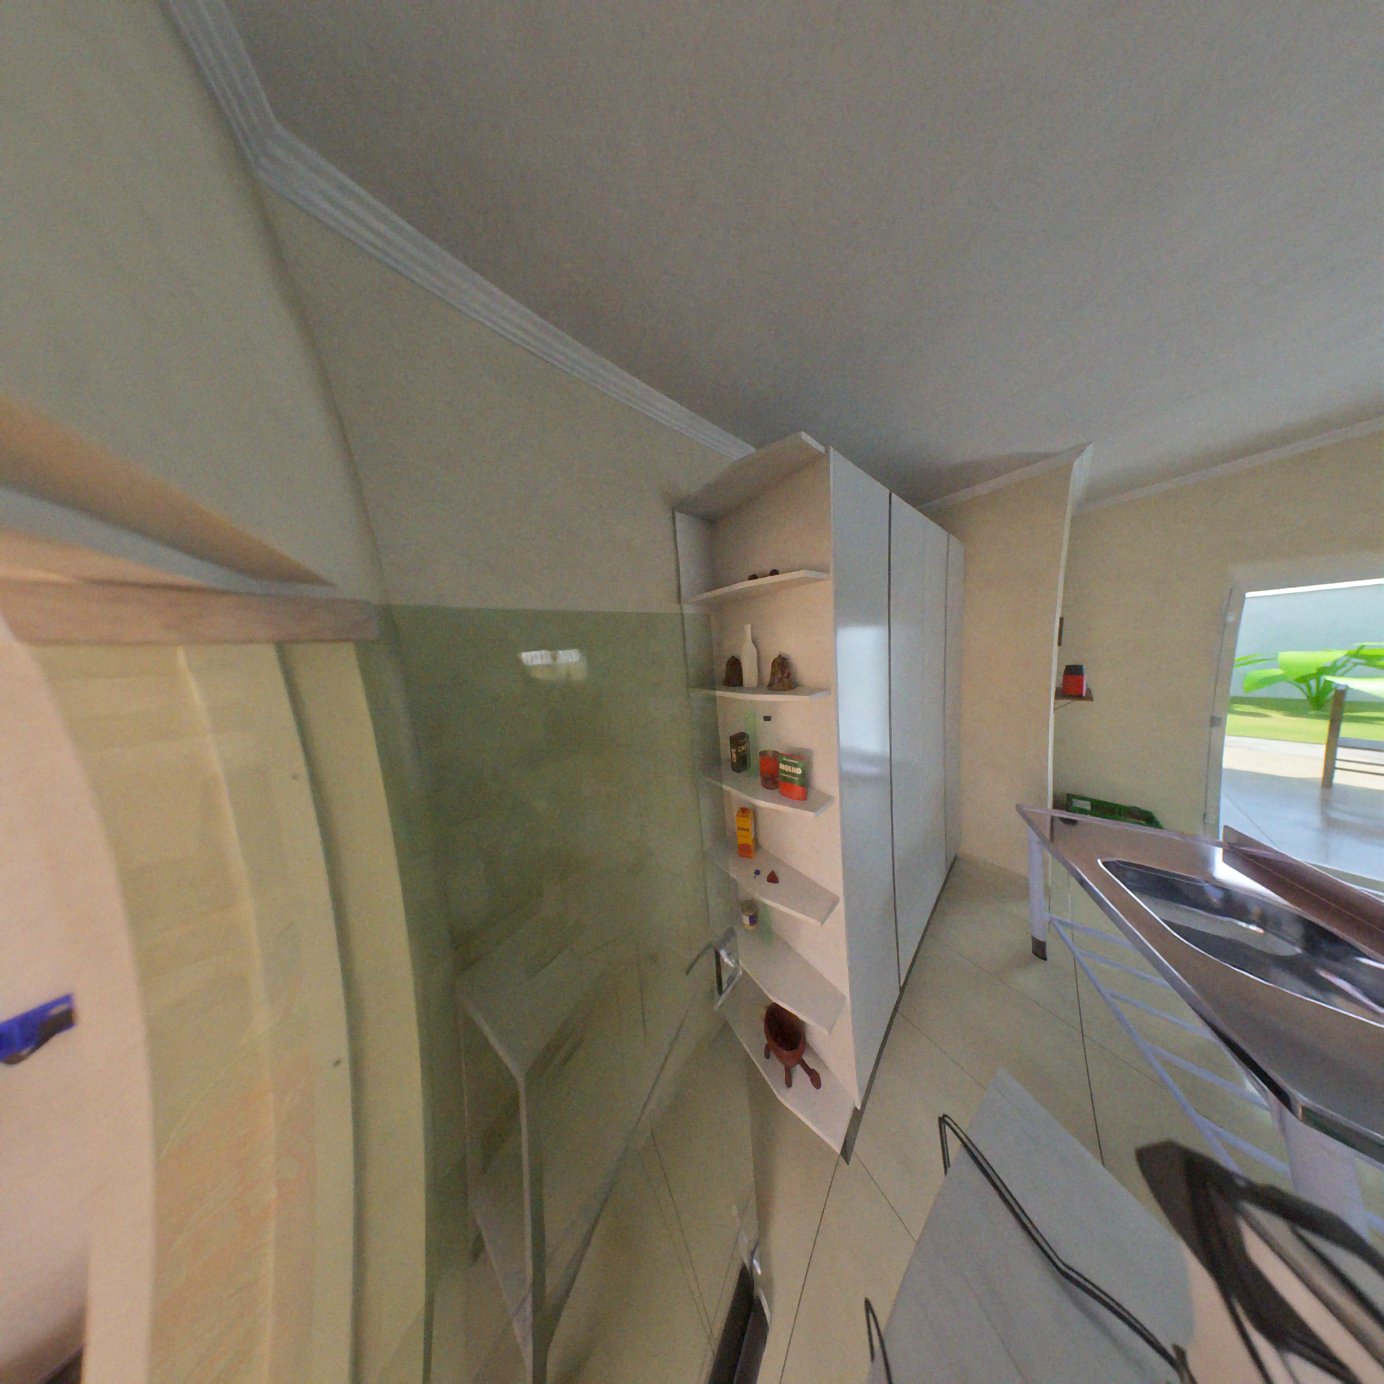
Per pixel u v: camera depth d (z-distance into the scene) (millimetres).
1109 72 674
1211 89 729
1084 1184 666
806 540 1029
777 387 1155
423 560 773
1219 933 1317
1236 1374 447
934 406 1346
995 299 972
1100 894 1234
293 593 396
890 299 920
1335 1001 1152
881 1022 1361
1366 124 850
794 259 806
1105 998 1443
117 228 247
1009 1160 679
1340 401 1878
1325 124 827
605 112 611
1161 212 878
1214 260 1018
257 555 307
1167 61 684
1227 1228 395
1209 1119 1358
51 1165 500
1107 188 810
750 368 1070
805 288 865
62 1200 508
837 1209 1136
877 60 603
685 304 871
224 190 477
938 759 1970
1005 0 591
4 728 322
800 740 1155
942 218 785
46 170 215
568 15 549
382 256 735
